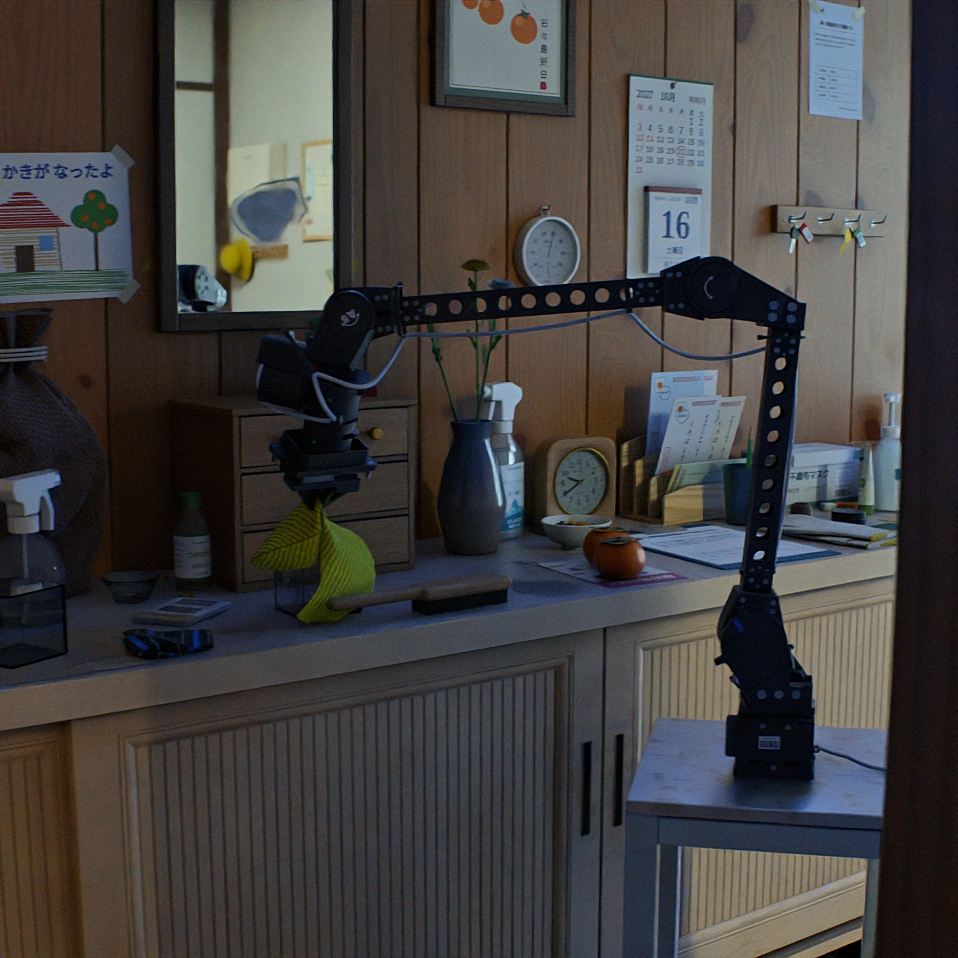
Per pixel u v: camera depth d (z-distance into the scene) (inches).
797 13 104.18
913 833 8.29
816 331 108.74
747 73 101.88
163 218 77.24
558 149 92.96
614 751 76.85
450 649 68.70
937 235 7.85
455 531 84.36
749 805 61.48
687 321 101.02
